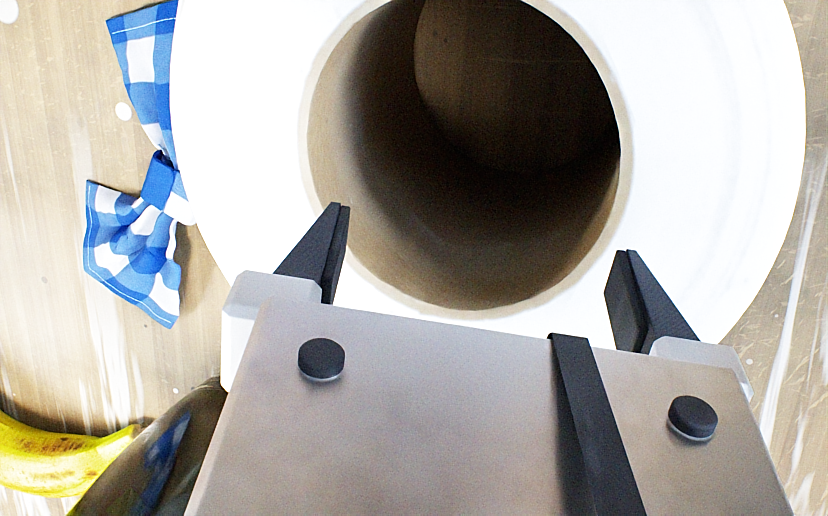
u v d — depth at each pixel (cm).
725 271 18.7
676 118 17.6
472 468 9.3
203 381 38.7
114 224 35.6
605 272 19.4
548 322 20.4
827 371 30.2
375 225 22.9
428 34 29.1
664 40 17.0
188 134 21.1
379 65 25.2
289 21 19.1
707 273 18.8
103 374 40.3
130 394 40.4
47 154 35.8
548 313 20.3
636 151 18.1
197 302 36.9
